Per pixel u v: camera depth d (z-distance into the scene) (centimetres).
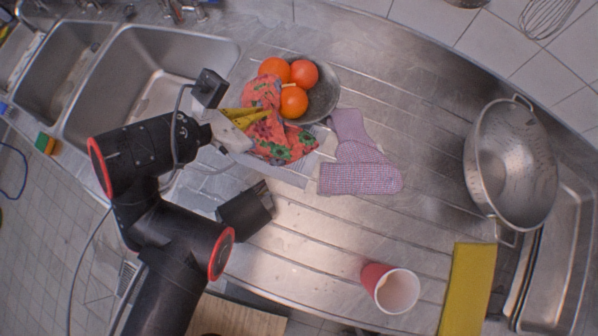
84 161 59.5
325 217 57.6
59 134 61.5
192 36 71.3
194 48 78.7
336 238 56.6
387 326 51.5
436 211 58.2
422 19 52.9
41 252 130.7
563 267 49.9
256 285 53.7
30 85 75.1
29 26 46.7
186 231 28.3
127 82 89.5
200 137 34.2
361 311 52.5
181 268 25.7
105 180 22.3
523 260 51.6
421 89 66.0
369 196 58.9
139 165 25.0
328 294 53.5
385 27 59.2
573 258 49.6
